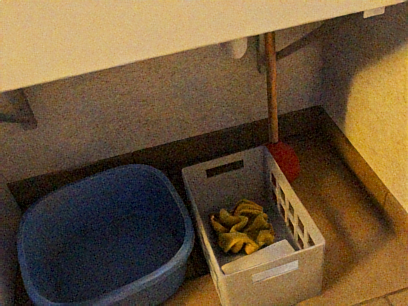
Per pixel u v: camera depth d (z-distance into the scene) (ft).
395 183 3.212
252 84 3.868
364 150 3.557
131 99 3.651
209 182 3.453
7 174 3.778
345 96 3.645
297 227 3.131
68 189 3.449
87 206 3.588
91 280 3.300
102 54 1.574
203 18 1.587
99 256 3.458
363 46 3.169
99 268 3.373
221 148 4.175
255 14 1.631
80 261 3.441
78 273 3.359
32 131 3.593
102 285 3.258
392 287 3.020
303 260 2.708
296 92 4.045
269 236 3.284
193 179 3.385
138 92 3.628
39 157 3.758
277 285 2.791
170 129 3.932
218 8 1.577
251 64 3.744
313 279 2.874
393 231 3.360
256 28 1.670
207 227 3.544
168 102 3.759
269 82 3.378
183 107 3.828
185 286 3.196
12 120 2.983
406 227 3.148
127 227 3.649
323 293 3.042
